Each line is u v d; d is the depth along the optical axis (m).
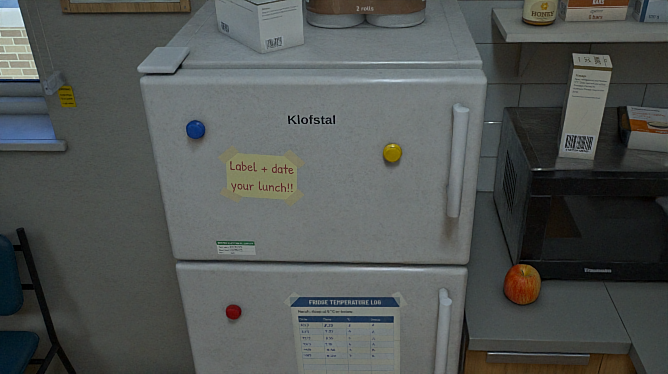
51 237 1.894
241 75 0.992
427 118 0.997
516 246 1.386
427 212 1.087
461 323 1.214
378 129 1.012
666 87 1.544
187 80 0.991
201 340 1.275
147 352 2.119
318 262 1.178
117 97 1.645
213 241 1.146
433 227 1.102
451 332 1.224
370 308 1.204
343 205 1.090
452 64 1.016
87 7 1.511
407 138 1.017
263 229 1.125
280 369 1.304
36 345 1.900
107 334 2.087
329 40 1.121
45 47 1.586
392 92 0.978
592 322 1.273
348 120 1.007
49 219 1.860
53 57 1.599
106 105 1.659
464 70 0.987
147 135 1.697
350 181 1.064
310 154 1.042
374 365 1.281
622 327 1.259
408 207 1.084
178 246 1.156
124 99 1.647
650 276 1.354
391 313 1.207
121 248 1.899
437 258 1.135
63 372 2.194
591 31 1.292
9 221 1.872
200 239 1.145
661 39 1.278
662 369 1.163
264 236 1.133
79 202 1.822
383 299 1.191
